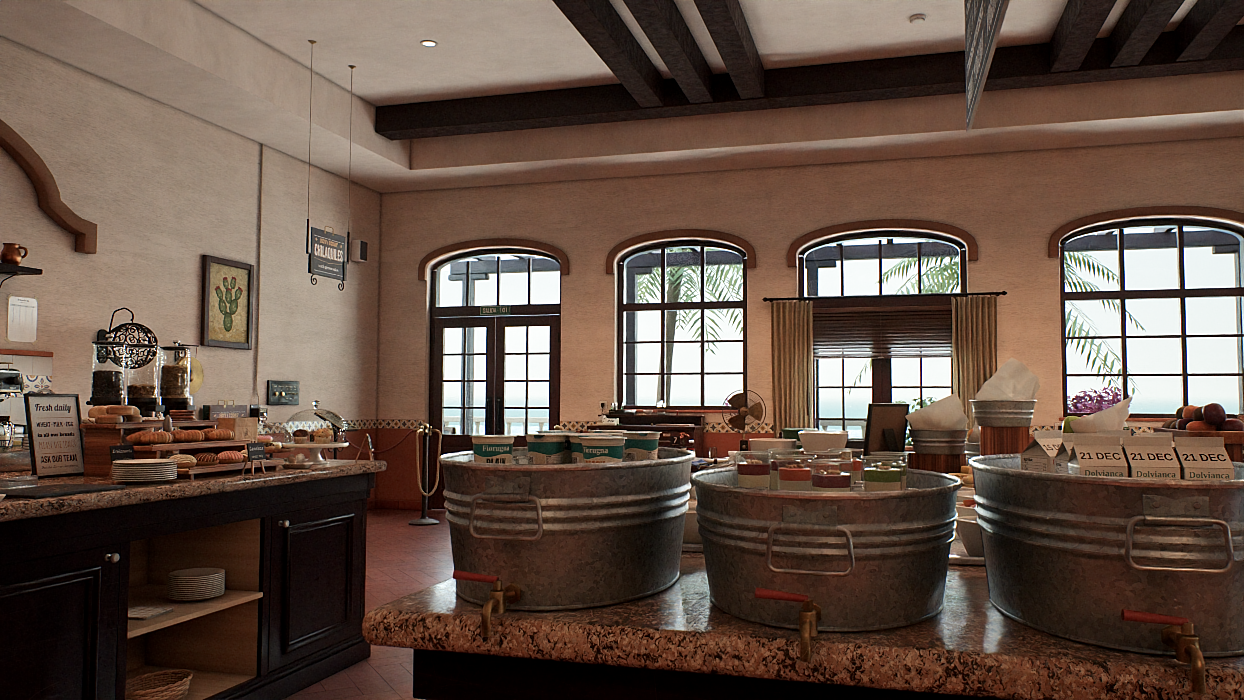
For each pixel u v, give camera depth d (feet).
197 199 25.224
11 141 19.560
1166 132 26.317
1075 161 27.880
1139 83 24.968
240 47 22.860
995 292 28.001
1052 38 23.119
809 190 30.025
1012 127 25.895
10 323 19.801
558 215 32.380
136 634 9.879
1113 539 3.427
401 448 33.572
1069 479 3.522
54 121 20.914
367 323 33.385
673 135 28.484
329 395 31.069
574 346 31.956
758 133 27.759
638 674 3.907
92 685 9.286
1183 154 27.087
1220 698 3.163
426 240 33.747
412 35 23.240
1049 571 3.671
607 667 3.946
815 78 25.146
